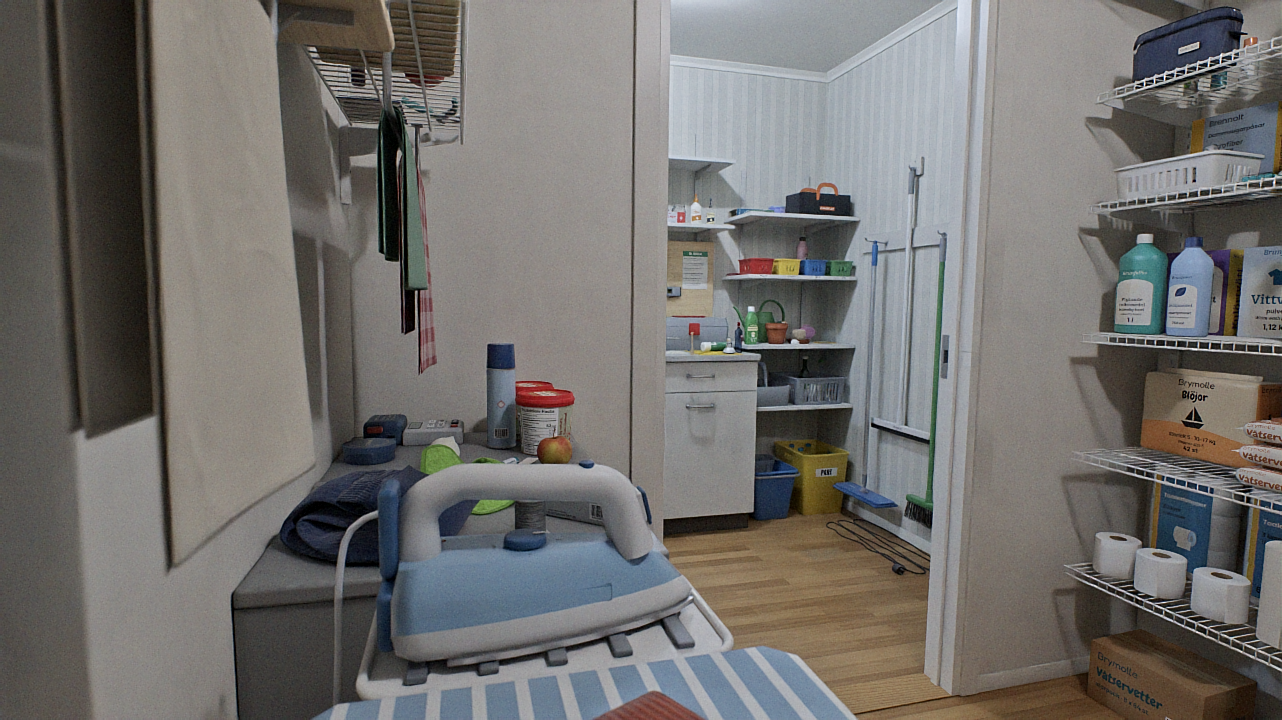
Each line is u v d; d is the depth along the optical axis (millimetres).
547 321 1533
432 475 560
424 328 1163
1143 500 2084
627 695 460
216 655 619
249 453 313
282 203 369
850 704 1895
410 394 1466
